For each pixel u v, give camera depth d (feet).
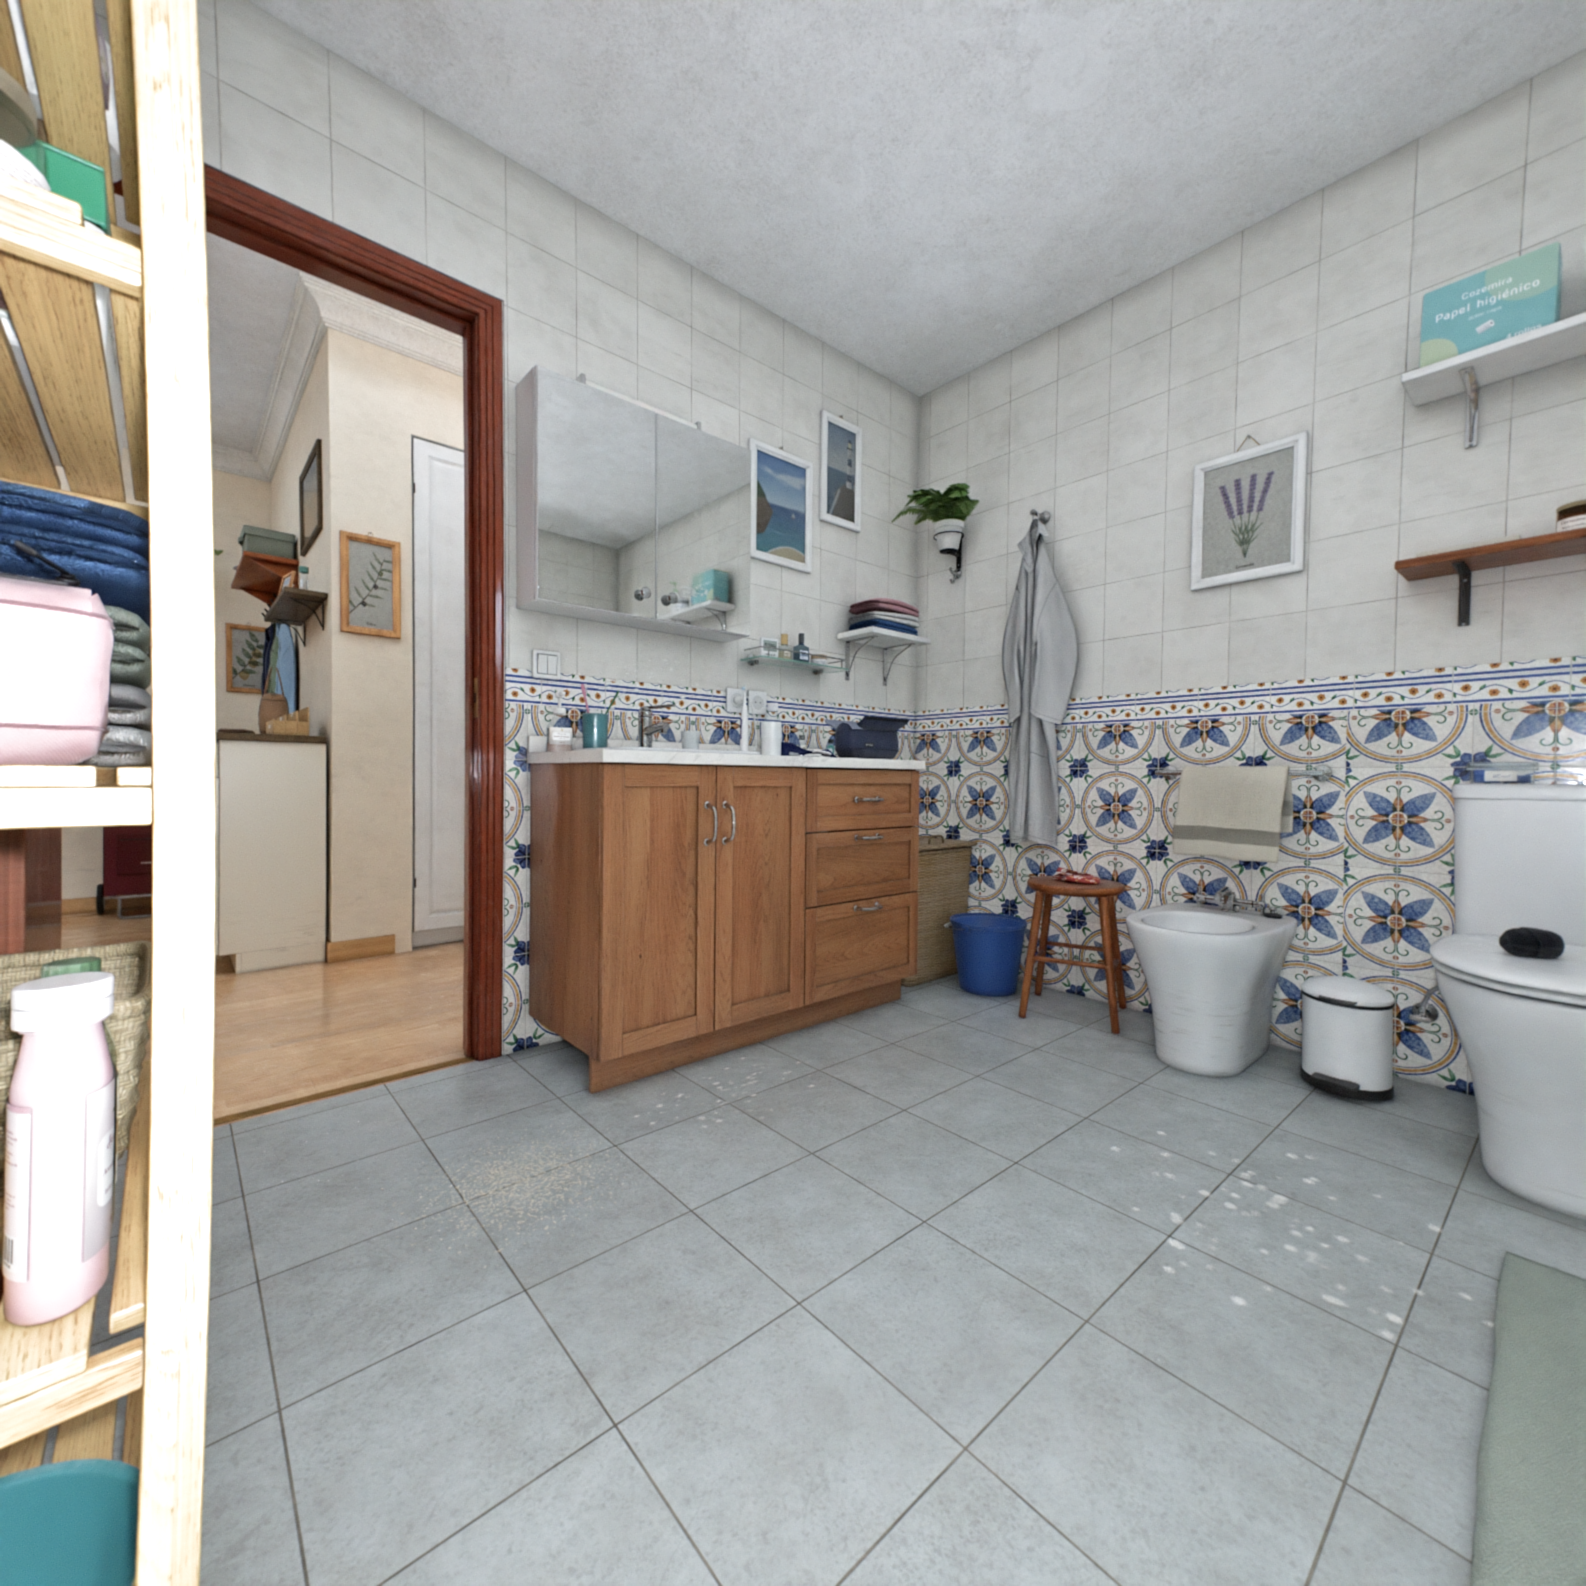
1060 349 8.801
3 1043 1.808
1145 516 8.032
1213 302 7.535
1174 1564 2.446
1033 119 6.135
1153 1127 5.397
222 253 9.015
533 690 6.760
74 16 1.949
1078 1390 3.096
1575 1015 4.163
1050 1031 7.391
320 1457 2.790
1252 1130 5.386
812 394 9.051
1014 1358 3.253
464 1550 2.463
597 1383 3.101
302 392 11.419
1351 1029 5.956
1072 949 8.681
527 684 6.721
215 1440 2.869
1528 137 5.875
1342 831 6.705
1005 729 9.366
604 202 7.028
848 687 9.574
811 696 9.129
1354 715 6.638
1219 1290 3.709
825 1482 2.686
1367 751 6.568
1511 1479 2.739
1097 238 7.436
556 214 6.853
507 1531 2.520
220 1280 3.738
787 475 8.768
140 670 1.931
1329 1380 3.188
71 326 1.629
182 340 1.417
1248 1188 4.627
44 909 3.589
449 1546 2.476
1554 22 5.473
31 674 1.452
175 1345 1.439
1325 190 6.841
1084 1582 2.385
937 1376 3.150
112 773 1.782
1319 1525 2.587
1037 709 8.657
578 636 7.046
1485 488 6.013
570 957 6.071
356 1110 5.562
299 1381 3.127
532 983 6.708
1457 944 5.003
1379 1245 4.105
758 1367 3.185
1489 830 5.546
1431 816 6.249
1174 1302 3.617
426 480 10.552
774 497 8.639
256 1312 3.518
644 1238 4.043
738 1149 4.995
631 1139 5.123
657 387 7.587
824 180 6.740
